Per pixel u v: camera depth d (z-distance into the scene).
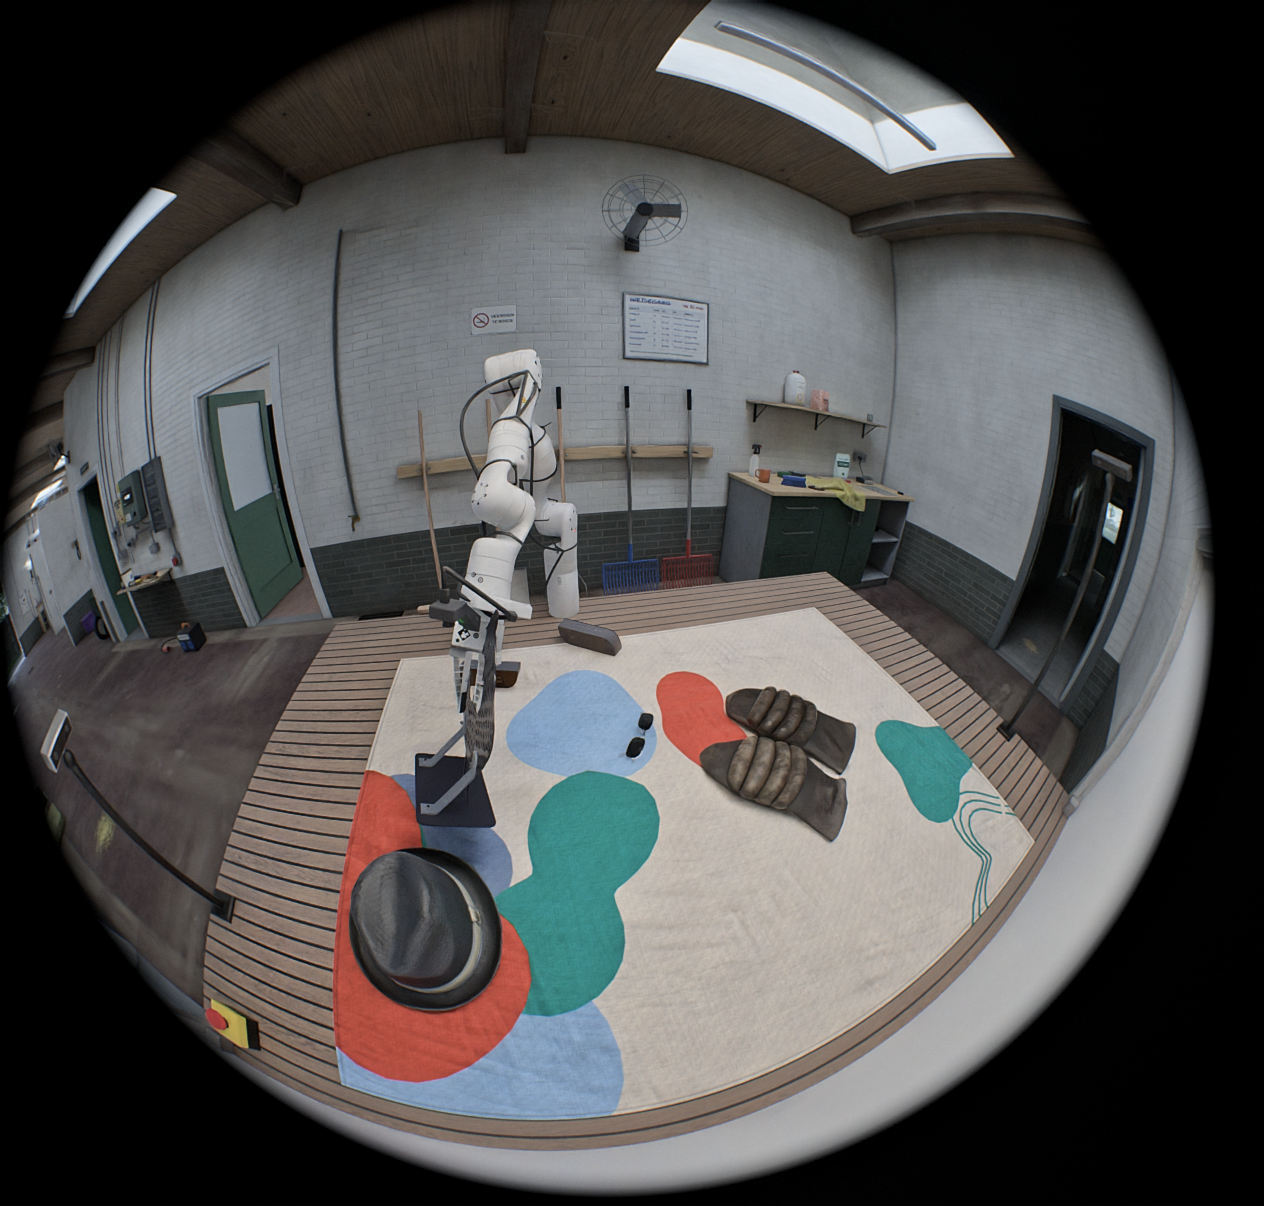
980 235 0.829
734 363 2.308
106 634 1.651
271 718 1.521
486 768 0.623
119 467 1.116
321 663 0.854
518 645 0.969
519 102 0.682
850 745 0.612
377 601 2.559
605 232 1.693
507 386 0.634
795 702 0.703
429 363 1.905
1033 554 1.516
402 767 0.602
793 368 2.391
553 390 2.181
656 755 0.659
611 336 2.079
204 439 1.561
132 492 1.239
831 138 0.739
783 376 2.413
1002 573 1.844
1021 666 1.705
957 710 0.646
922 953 0.213
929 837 0.396
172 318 0.844
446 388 2.012
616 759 0.652
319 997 0.169
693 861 0.464
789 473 2.628
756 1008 0.234
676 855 0.476
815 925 0.331
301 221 1.021
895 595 2.798
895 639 0.940
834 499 2.345
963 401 1.887
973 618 2.171
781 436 2.654
